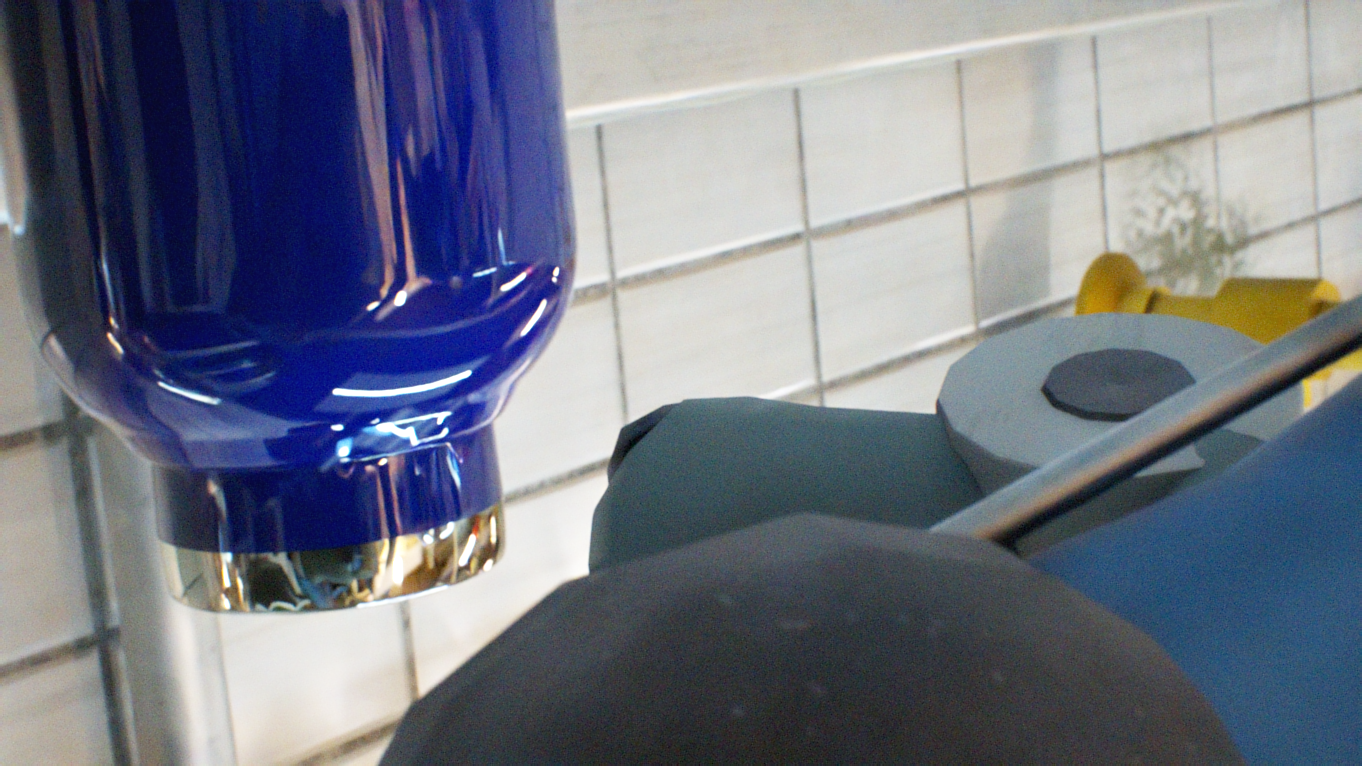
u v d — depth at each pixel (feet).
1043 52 3.013
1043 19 2.864
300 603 1.033
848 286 2.699
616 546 0.566
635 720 0.267
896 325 2.778
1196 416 0.332
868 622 0.274
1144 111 3.226
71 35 0.963
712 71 2.370
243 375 0.978
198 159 0.956
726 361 2.529
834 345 2.682
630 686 0.271
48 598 1.866
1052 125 3.037
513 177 1.008
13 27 0.986
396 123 0.968
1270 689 0.292
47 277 1.004
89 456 1.891
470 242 0.992
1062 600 0.287
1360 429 0.328
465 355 1.007
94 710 1.905
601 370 2.372
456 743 0.282
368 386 0.990
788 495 0.552
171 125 0.955
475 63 0.988
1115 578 0.306
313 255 0.964
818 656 0.268
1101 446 0.328
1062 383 0.561
